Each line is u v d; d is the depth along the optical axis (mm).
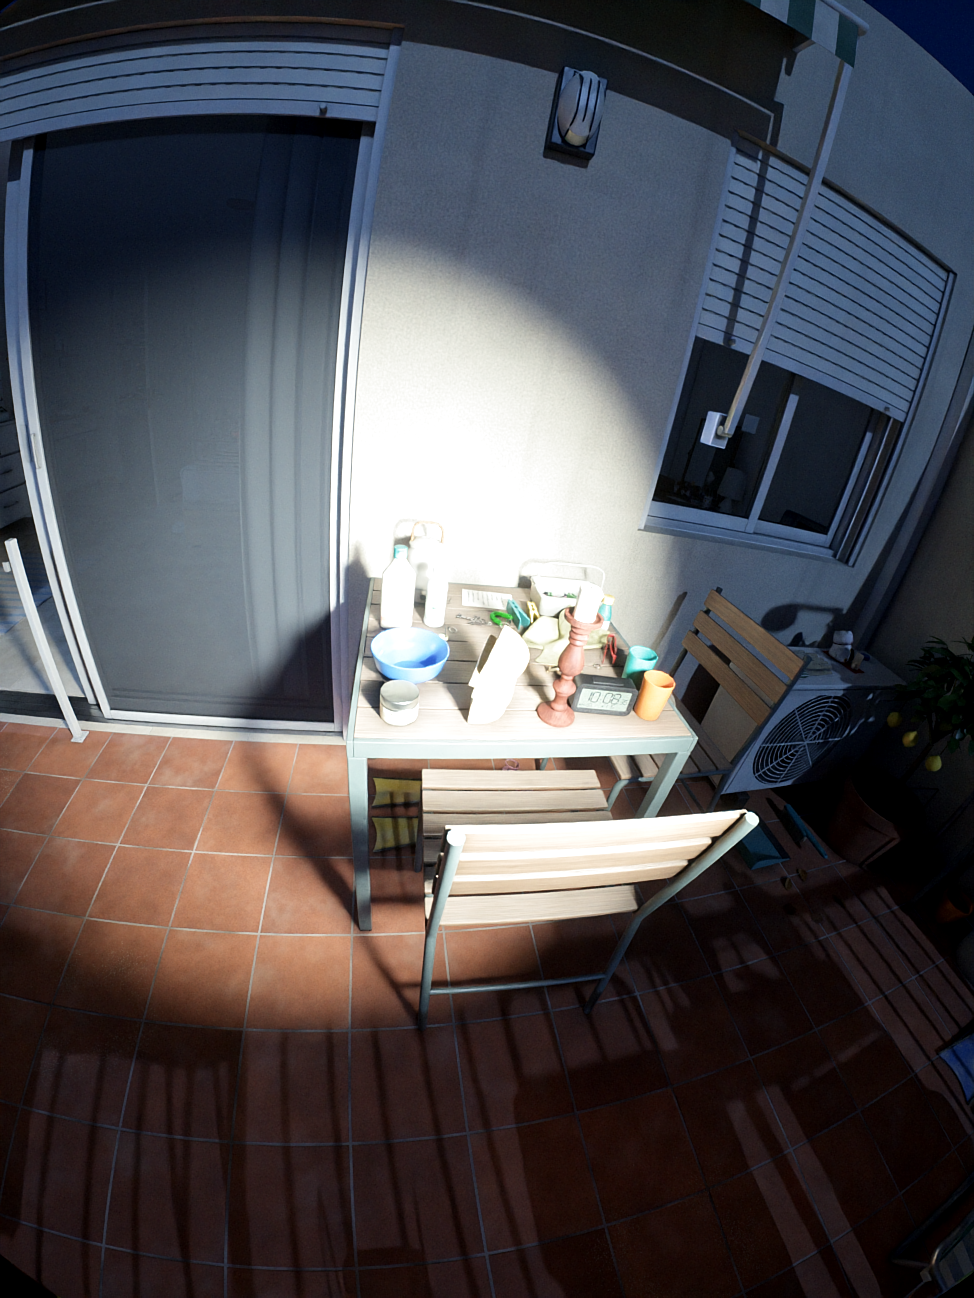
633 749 894
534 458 1289
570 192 931
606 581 1542
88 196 749
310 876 1224
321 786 1522
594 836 576
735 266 1088
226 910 1074
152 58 577
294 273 988
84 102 585
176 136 734
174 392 1073
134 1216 430
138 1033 748
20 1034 634
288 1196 560
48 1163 442
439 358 1108
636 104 816
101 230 807
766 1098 810
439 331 1073
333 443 1229
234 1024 836
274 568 1392
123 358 992
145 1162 529
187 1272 374
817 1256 462
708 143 880
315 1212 546
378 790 1547
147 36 535
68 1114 544
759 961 1152
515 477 1310
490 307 1060
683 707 1492
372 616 1142
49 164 667
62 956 825
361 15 620
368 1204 580
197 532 1285
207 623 1442
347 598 1427
